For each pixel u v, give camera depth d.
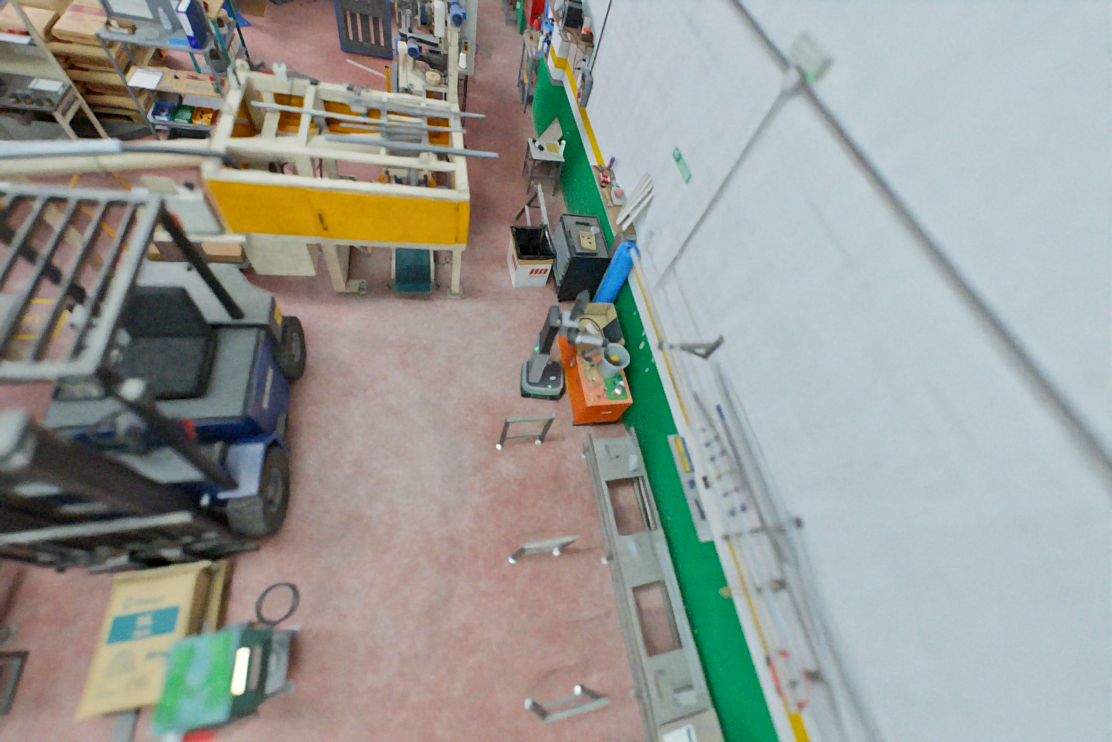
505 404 4.529
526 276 5.259
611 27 4.708
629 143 4.403
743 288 2.897
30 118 4.293
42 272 1.997
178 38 4.172
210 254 4.253
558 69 6.231
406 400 4.271
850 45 2.119
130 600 2.733
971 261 1.682
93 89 4.768
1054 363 1.469
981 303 1.627
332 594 3.322
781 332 2.599
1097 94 1.353
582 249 4.724
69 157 2.859
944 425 1.791
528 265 5.095
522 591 3.672
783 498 2.632
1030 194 1.511
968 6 1.661
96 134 4.849
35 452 1.637
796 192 2.457
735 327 2.987
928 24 1.793
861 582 2.168
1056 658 1.491
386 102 3.761
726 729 3.245
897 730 2.023
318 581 3.340
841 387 2.233
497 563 3.732
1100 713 1.396
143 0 4.023
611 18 4.700
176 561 3.084
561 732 3.253
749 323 2.855
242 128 3.607
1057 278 1.454
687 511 3.639
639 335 4.349
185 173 4.978
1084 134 1.383
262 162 3.526
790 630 2.618
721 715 3.297
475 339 4.845
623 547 3.682
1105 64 1.335
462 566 3.651
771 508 2.729
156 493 2.340
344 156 3.402
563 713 2.789
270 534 3.164
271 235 3.478
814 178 2.341
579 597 3.763
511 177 6.482
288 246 3.603
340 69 6.751
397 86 6.359
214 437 3.126
